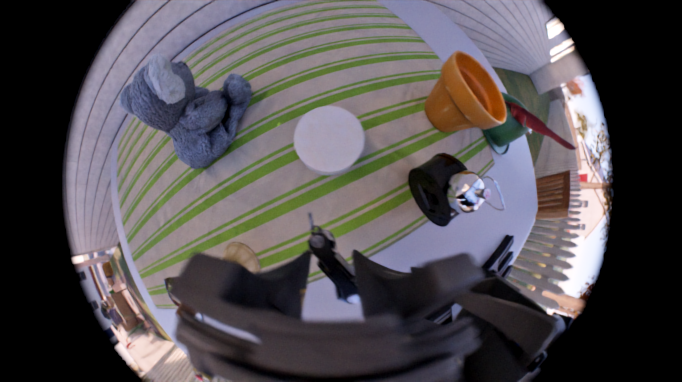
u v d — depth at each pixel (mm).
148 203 195
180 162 212
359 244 234
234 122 206
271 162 229
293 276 76
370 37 257
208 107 147
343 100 242
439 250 246
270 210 225
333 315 225
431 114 234
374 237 236
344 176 236
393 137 246
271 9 243
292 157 232
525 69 1304
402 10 282
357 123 202
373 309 66
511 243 240
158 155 204
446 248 247
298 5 250
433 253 245
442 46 281
